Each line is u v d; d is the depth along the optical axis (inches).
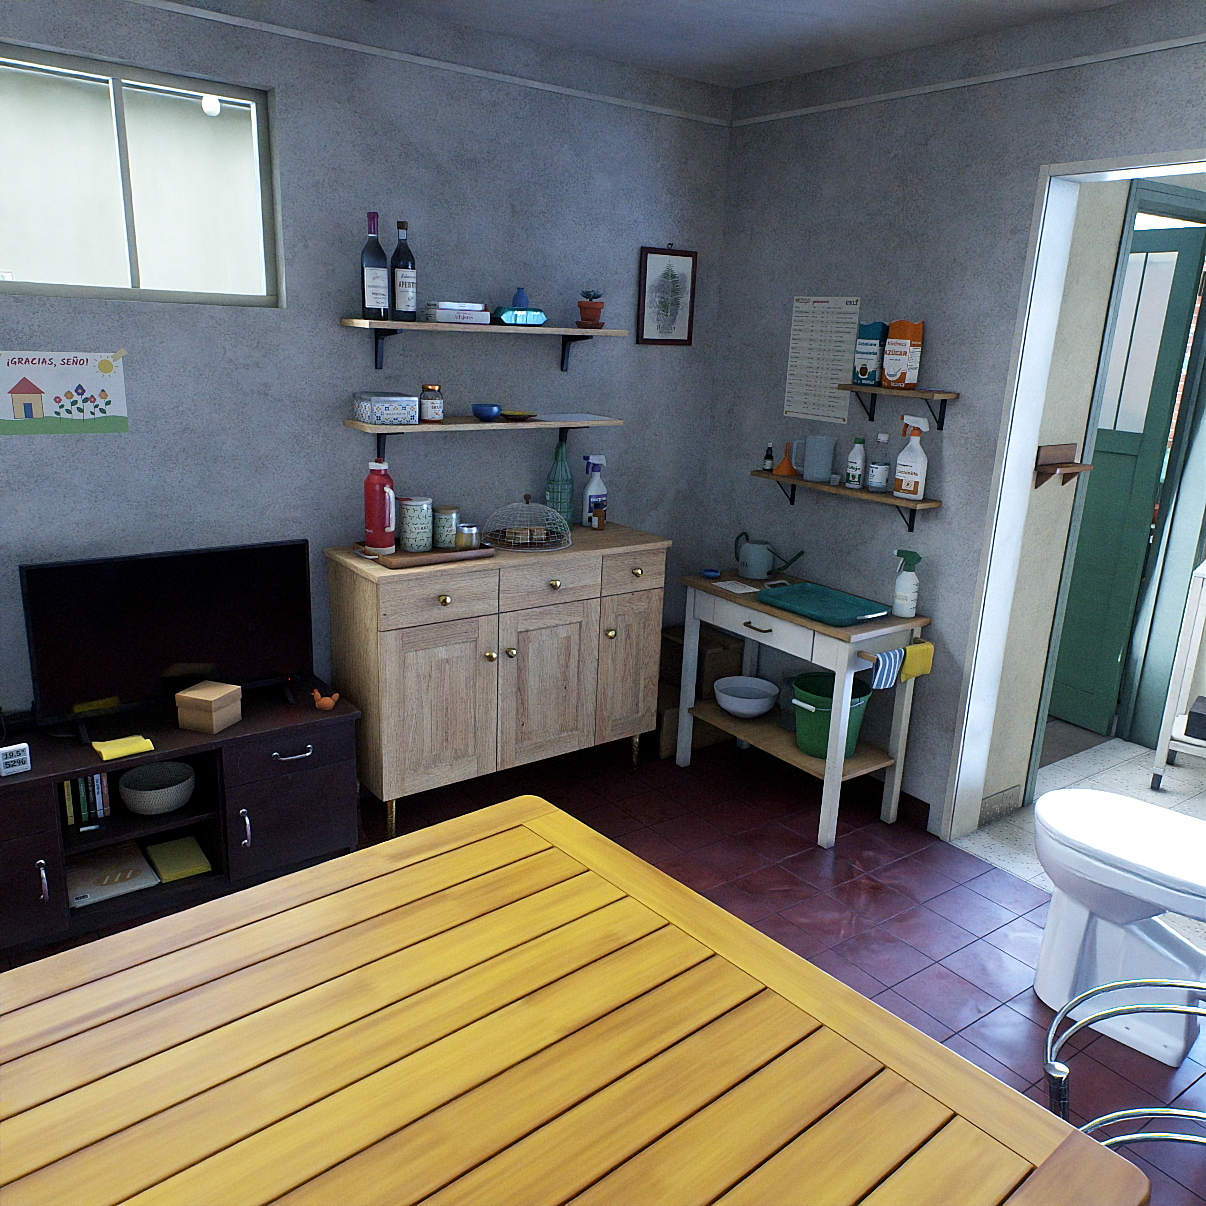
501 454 137.86
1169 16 100.07
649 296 145.62
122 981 35.72
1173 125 100.87
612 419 137.69
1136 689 166.35
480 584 122.28
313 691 121.30
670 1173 28.72
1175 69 100.17
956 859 128.66
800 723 134.36
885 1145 30.07
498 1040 33.54
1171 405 155.71
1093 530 168.20
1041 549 130.44
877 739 140.38
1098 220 119.84
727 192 149.98
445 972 36.83
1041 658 137.30
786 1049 33.83
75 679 104.95
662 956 38.29
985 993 103.04
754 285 147.98
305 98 112.07
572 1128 30.11
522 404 137.94
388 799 121.85
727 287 152.44
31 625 101.30
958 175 119.83
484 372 133.28
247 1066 32.01
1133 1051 95.99
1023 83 112.32
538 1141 29.59
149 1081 31.29
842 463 139.05
